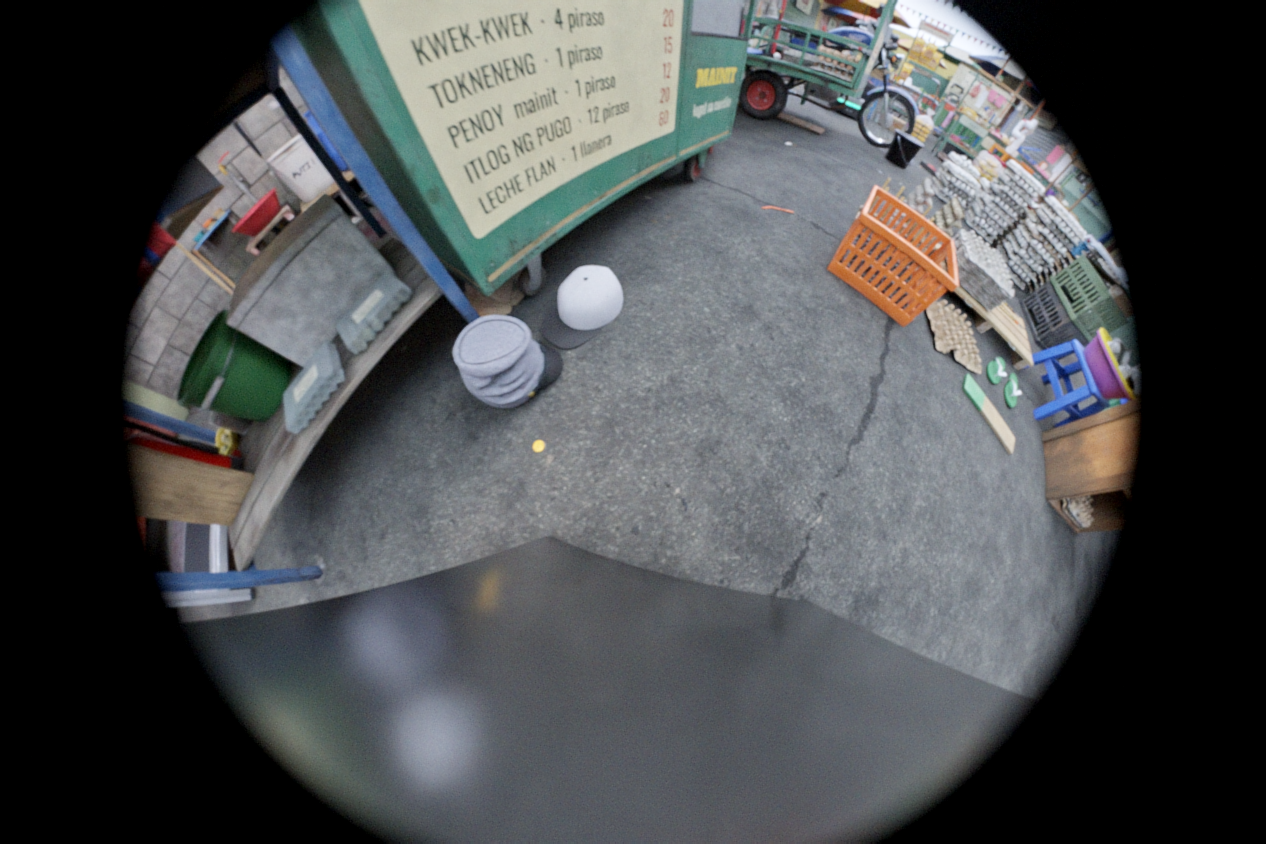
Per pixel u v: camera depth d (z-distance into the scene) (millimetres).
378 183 253
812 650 218
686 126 669
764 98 1338
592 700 114
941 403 602
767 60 1009
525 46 238
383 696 60
